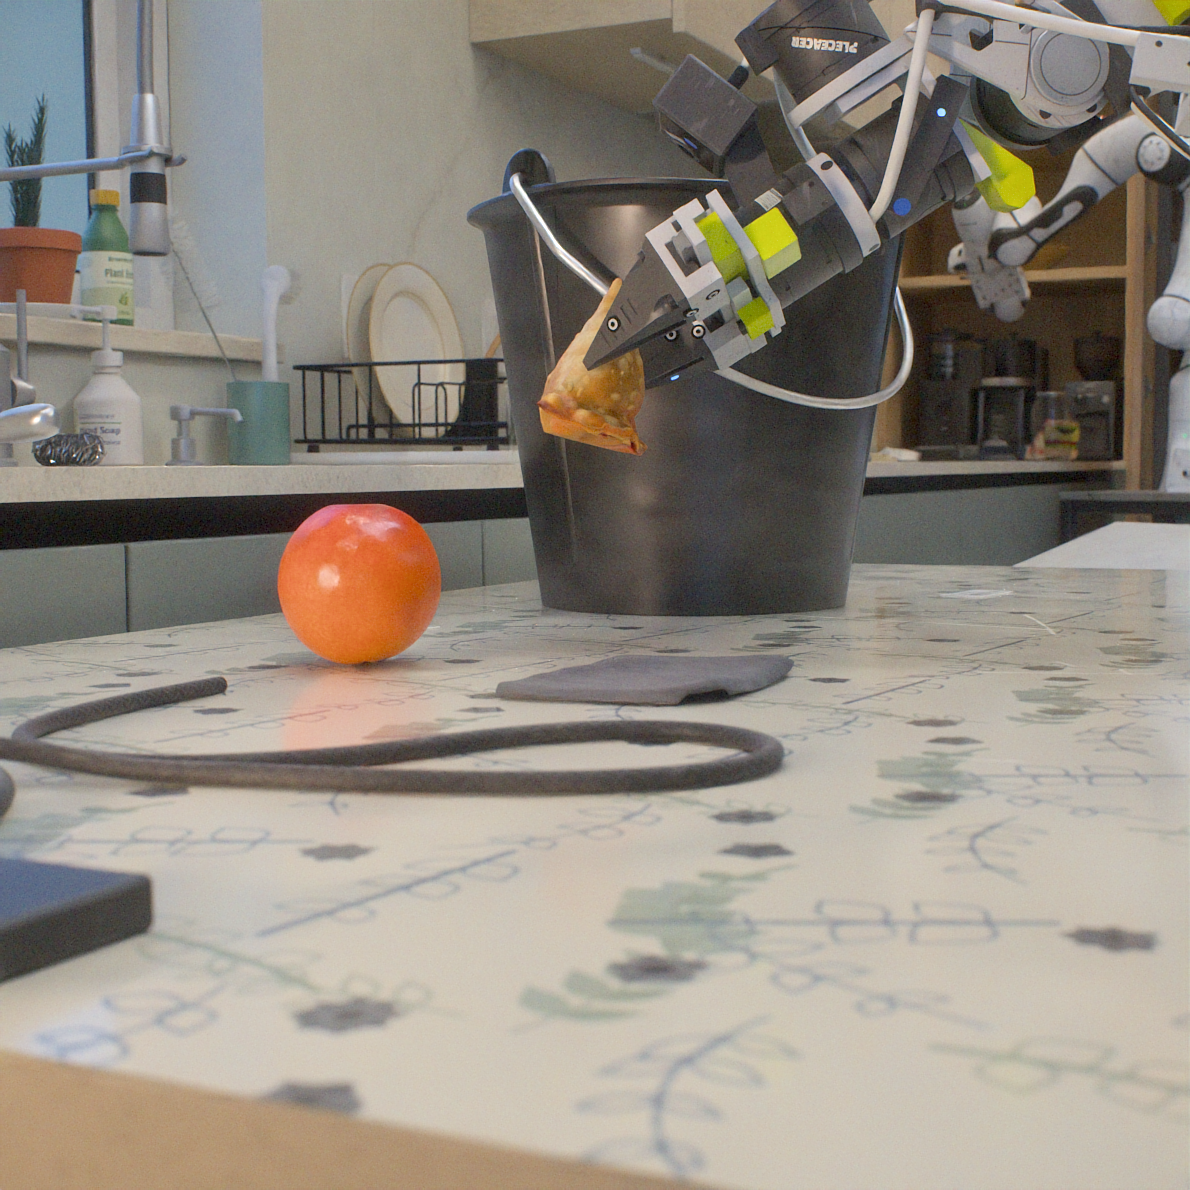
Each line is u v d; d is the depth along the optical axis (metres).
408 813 0.483
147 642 0.959
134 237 1.611
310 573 0.806
